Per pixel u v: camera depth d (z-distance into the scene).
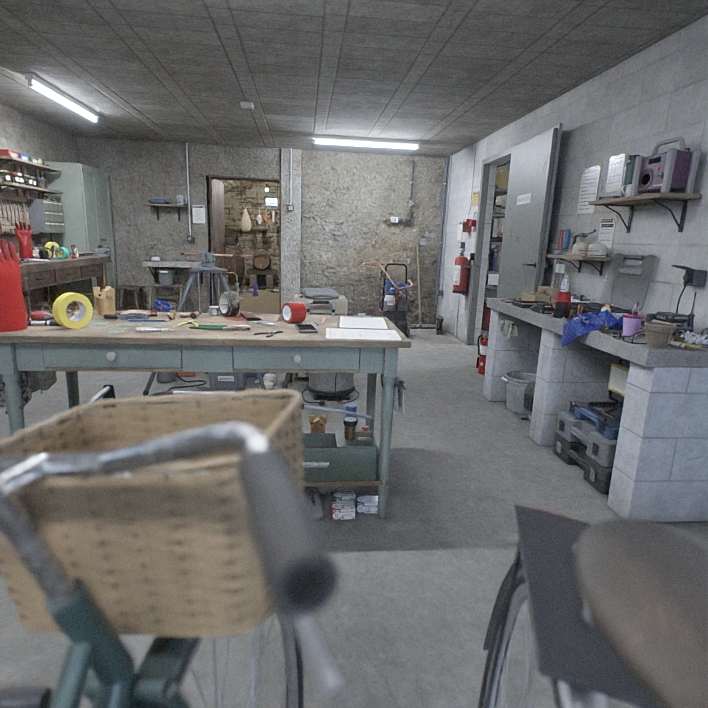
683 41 2.585
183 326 2.040
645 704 0.518
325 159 6.579
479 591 1.717
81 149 6.261
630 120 2.982
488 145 5.259
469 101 4.022
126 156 6.330
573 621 0.617
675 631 0.352
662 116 2.721
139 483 0.478
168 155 6.378
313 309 3.982
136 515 0.489
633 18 2.493
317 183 6.636
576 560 0.449
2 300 1.784
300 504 0.251
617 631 0.364
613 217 3.126
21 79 3.922
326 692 0.245
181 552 0.493
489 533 2.061
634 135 2.944
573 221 3.588
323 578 0.215
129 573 0.512
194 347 1.900
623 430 2.211
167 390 3.693
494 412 3.538
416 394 3.885
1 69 3.696
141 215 6.509
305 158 6.548
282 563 0.209
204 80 3.735
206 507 0.478
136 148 6.319
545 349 2.921
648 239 2.809
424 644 1.484
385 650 1.457
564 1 2.340
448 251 6.647
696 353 2.027
